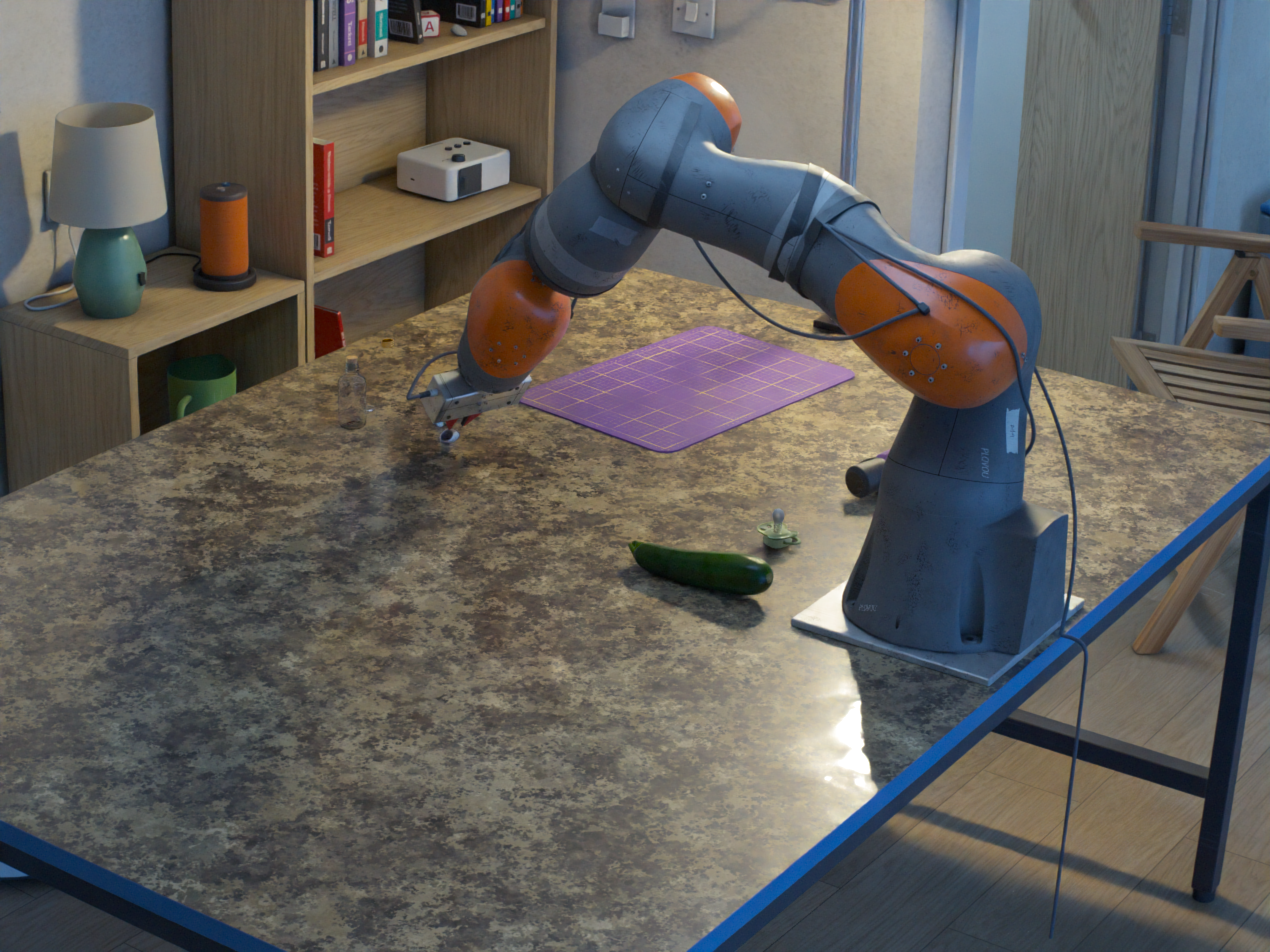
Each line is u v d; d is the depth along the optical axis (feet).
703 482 11.562
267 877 8.442
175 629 10.069
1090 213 18.408
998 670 9.899
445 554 10.787
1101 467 11.868
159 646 9.931
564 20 15.380
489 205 15.339
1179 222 18.165
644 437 11.998
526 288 10.936
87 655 9.837
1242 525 17.807
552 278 10.676
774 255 9.954
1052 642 10.205
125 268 13.272
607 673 9.859
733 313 13.621
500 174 15.609
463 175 15.308
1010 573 9.957
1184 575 15.754
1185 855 13.739
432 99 15.967
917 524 9.978
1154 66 17.766
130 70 13.955
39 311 13.461
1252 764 14.677
